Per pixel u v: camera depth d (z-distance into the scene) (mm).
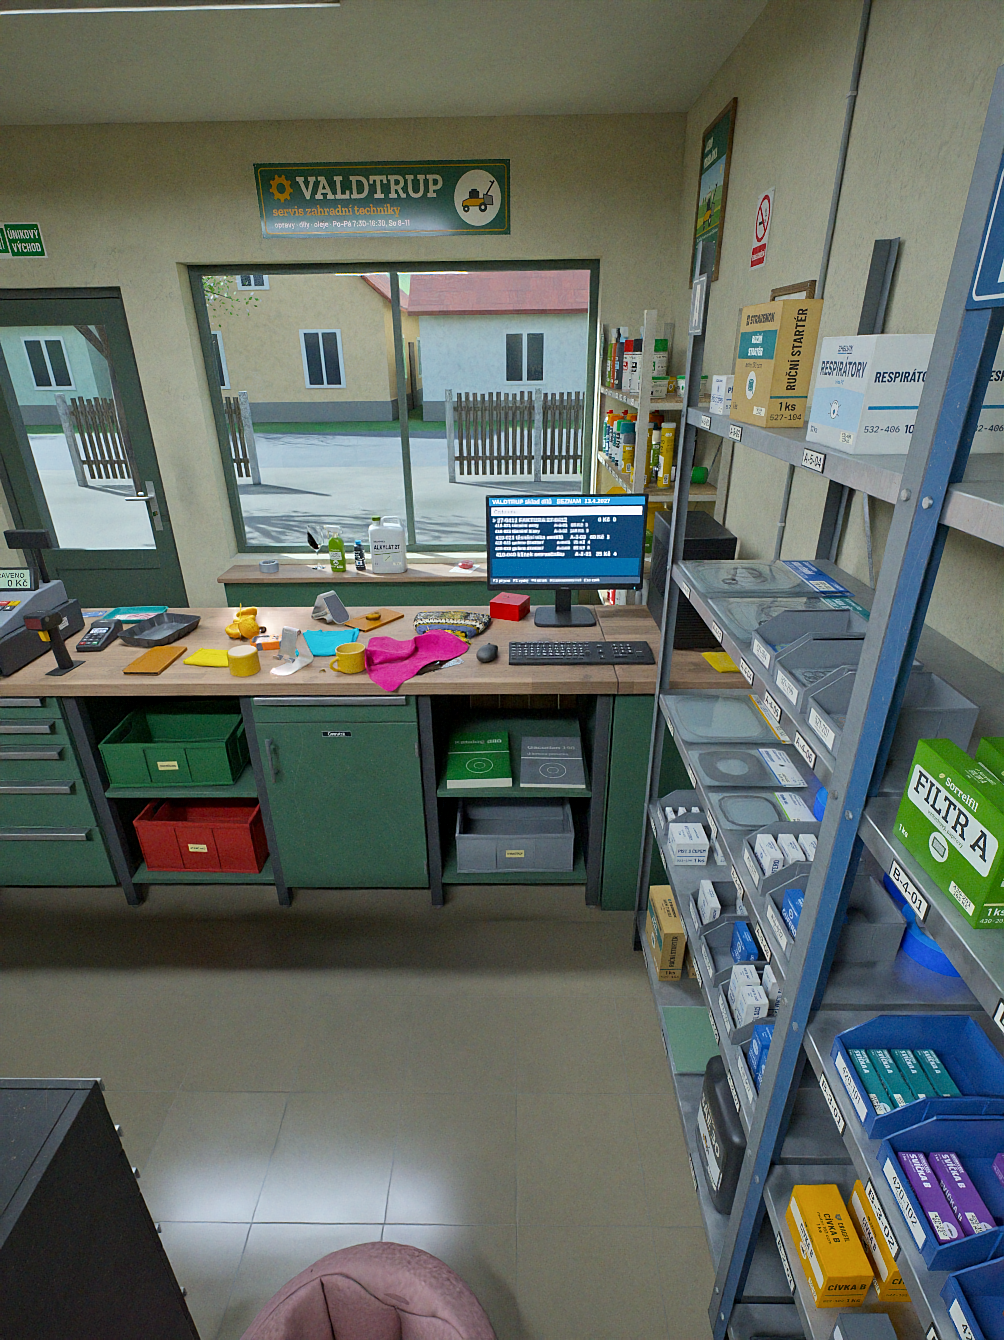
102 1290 900
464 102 2913
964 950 599
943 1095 811
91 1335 876
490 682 1955
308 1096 1798
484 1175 1620
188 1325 1145
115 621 2284
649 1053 1896
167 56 2429
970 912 616
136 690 1982
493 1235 1510
